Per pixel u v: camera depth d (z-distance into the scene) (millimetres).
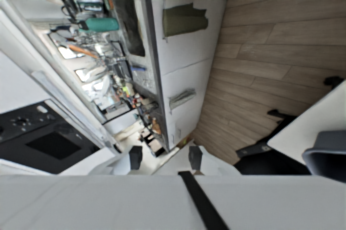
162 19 516
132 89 1184
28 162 626
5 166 568
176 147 2740
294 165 620
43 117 569
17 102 482
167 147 1368
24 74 455
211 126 1688
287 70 746
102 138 940
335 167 282
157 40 553
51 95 562
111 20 674
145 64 685
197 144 2370
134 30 763
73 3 610
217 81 1214
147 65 670
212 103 1435
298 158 396
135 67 869
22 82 462
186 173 51
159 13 493
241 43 872
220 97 1288
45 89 539
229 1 804
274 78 820
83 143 800
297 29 632
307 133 342
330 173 277
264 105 964
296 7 599
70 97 851
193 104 1260
